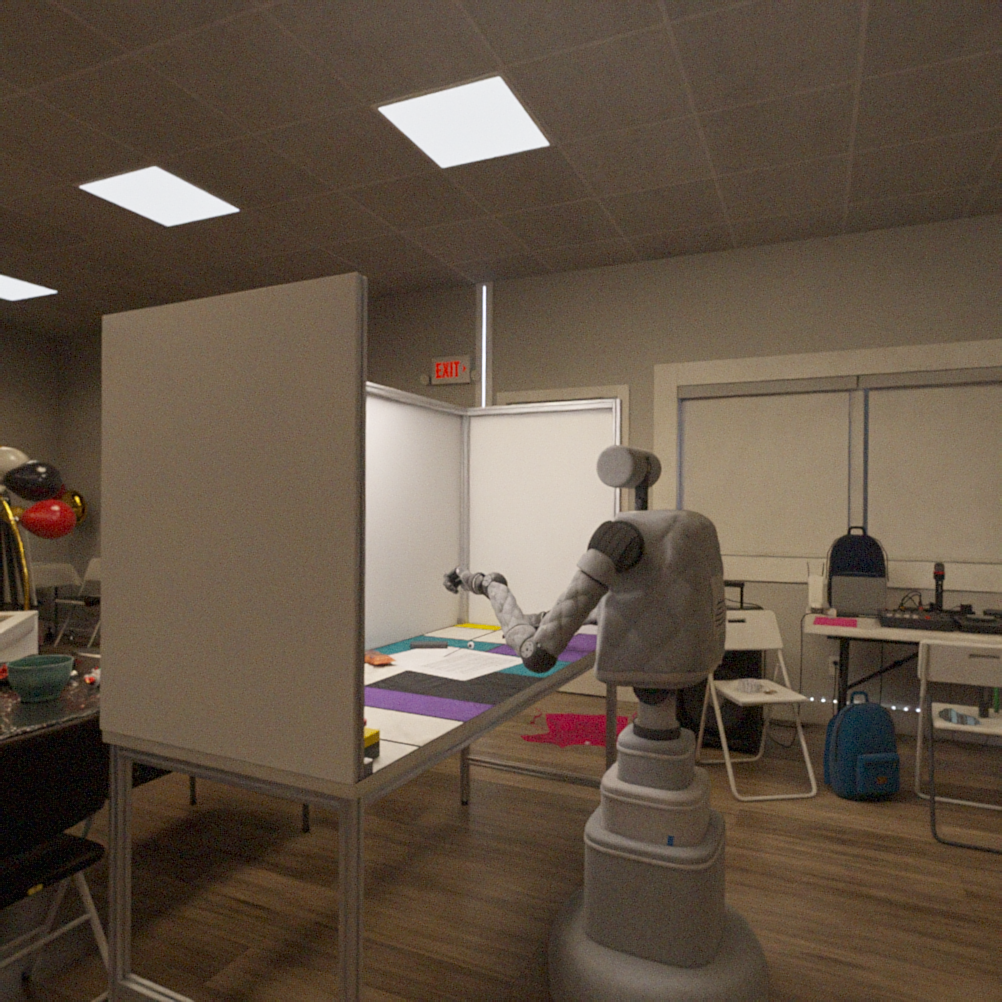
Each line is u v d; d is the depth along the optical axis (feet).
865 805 10.232
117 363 5.221
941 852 8.845
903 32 8.035
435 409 9.562
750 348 14.663
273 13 7.797
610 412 9.325
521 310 16.735
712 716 12.611
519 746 12.647
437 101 9.398
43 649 20.755
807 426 14.337
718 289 14.923
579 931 6.151
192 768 4.981
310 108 9.659
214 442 4.784
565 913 6.443
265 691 4.580
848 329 13.926
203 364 4.831
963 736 13.104
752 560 14.583
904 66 8.652
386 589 8.579
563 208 12.836
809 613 12.219
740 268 14.745
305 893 7.809
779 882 8.108
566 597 5.597
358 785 4.323
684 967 5.671
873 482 13.884
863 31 8.023
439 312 17.627
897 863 8.563
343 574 4.304
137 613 5.121
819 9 7.675
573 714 14.544
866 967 6.615
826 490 14.186
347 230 13.934
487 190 12.127
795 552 14.409
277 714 4.534
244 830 9.309
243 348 4.669
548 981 6.389
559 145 10.600
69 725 5.341
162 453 5.008
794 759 12.089
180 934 7.048
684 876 5.670
